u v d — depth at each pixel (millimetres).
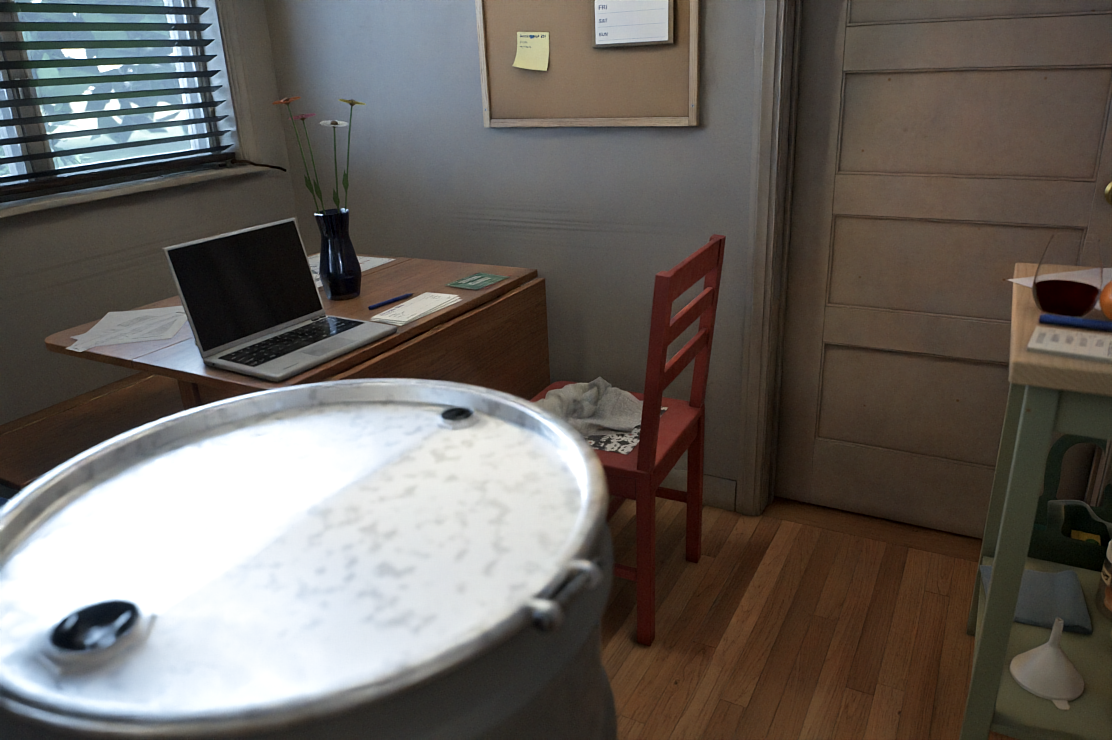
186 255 1522
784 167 2017
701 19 1946
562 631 692
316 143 2687
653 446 1655
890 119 1923
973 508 2131
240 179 2612
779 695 1672
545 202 2333
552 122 2211
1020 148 1811
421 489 862
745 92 1954
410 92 2433
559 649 682
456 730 604
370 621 658
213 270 1566
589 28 2077
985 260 1925
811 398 2251
